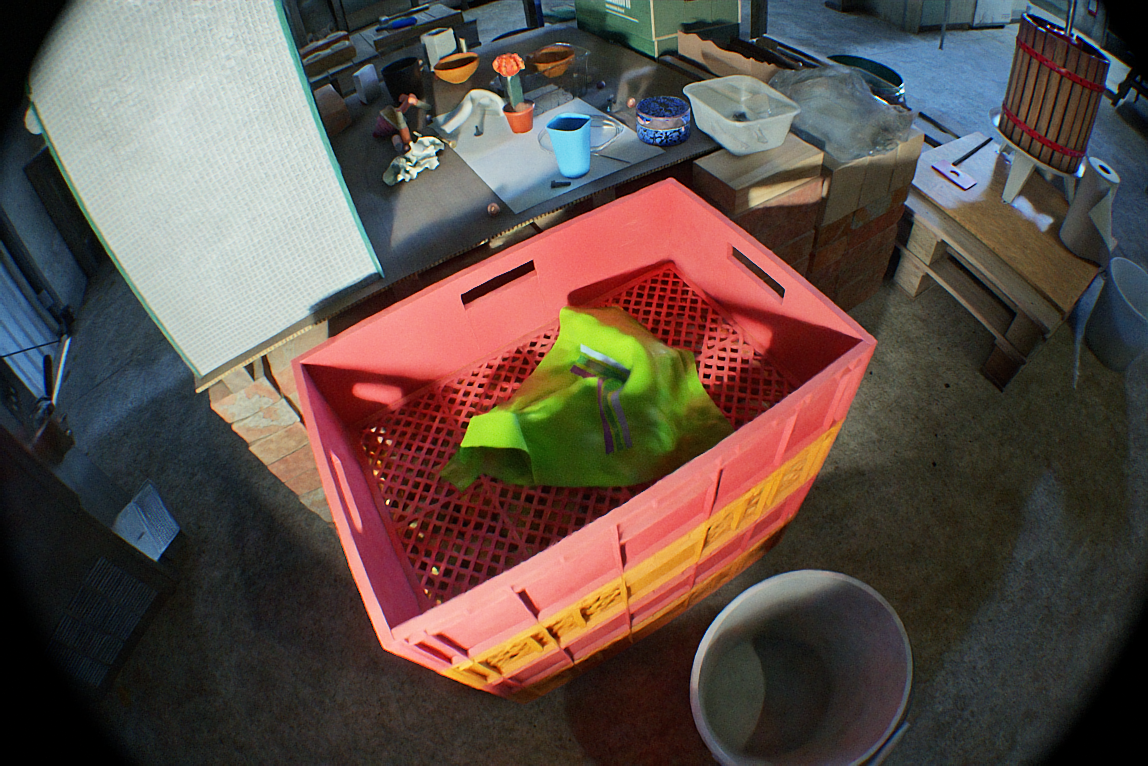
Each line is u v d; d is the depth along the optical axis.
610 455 0.695
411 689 0.917
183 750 0.765
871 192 1.082
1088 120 0.927
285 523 1.176
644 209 0.811
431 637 0.456
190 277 0.626
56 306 1.733
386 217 0.922
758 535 0.905
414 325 0.722
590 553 0.529
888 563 0.973
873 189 1.079
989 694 0.726
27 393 0.805
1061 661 0.705
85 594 0.763
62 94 0.362
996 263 1.112
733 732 0.808
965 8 2.983
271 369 0.808
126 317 1.823
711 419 0.708
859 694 0.710
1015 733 0.643
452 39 1.320
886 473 1.105
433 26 2.046
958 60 2.680
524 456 0.686
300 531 1.161
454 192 0.943
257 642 0.975
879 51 2.690
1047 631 0.765
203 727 0.817
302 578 1.082
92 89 0.388
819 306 0.631
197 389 0.715
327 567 1.100
